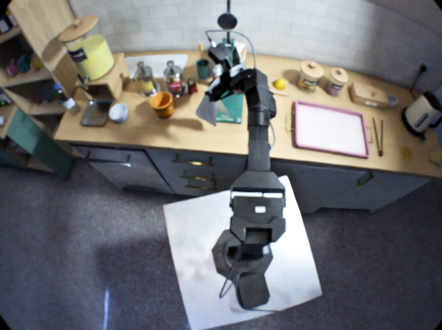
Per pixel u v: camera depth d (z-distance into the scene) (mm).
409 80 1007
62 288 1449
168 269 1558
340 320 1335
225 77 592
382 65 989
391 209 1667
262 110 476
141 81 943
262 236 393
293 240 793
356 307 1364
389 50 881
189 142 923
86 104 1034
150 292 1484
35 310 1321
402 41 796
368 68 1042
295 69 1081
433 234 1524
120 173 1408
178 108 992
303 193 1243
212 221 831
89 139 947
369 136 921
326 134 919
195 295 724
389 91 1040
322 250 1579
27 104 1213
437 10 531
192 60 1117
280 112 972
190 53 1142
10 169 1917
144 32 1040
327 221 1666
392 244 1543
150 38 1080
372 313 1321
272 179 421
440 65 802
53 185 1831
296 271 747
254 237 393
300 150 898
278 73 1068
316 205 1437
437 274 1351
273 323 1375
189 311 699
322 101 998
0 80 891
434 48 729
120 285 1498
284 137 923
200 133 938
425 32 677
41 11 643
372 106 982
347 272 1492
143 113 989
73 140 954
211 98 597
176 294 1482
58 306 1375
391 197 1286
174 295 1479
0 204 1742
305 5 804
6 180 1861
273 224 383
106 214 1725
